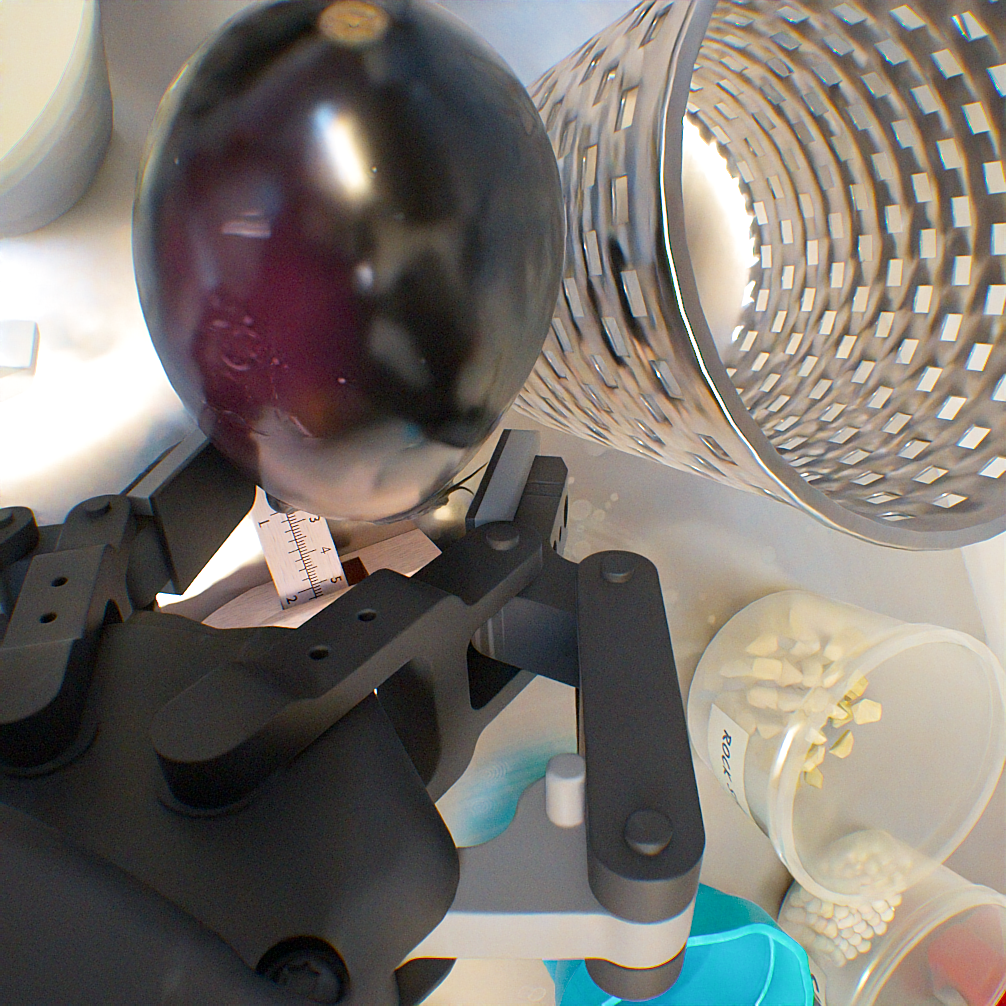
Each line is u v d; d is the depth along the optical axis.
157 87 0.252
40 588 0.121
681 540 0.340
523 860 0.095
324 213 0.088
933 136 0.218
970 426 0.205
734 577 0.351
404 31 0.085
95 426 0.267
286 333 0.099
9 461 0.261
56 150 0.175
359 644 0.109
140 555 0.154
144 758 0.100
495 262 0.100
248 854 0.088
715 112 0.290
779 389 0.286
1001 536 0.367
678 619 0.347
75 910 0.059
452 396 0.115
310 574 0.268
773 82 0.252
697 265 0.317
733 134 0.295
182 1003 0.060
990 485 0.181
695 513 0.339
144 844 0.089
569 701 0.339
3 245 0.247
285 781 0.097
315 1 0.085
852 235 0.268
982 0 0.169
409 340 0.102
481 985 0.355
